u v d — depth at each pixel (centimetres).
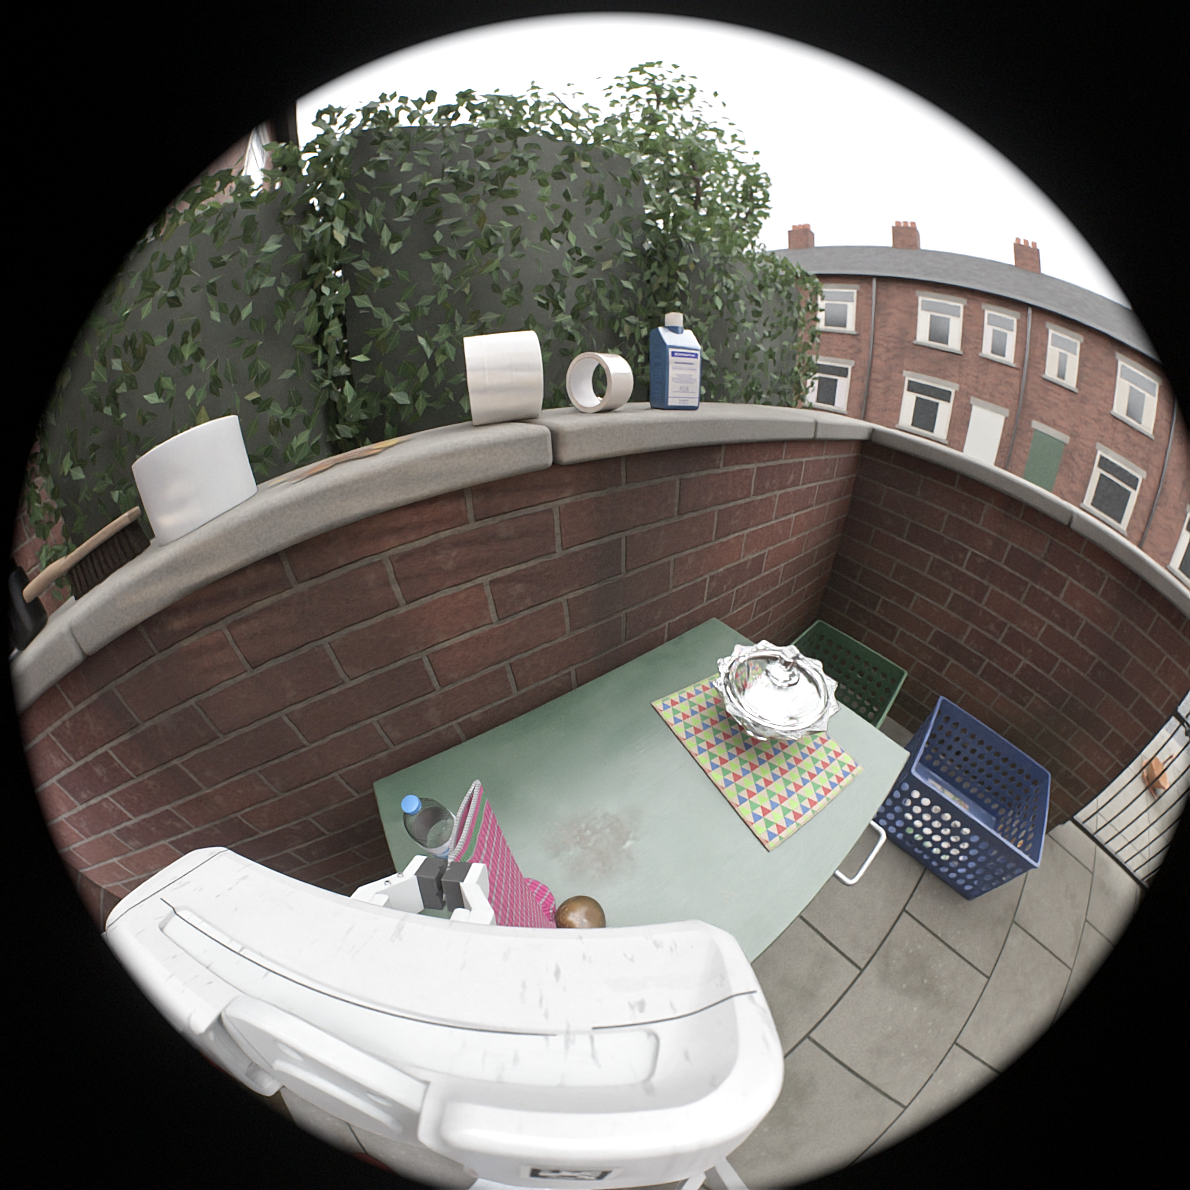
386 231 33.5
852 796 41.9
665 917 32.1
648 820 42.6
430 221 37.8
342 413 51.5
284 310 30.3
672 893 34.5
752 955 27.1
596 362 48.6
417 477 32.5
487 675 53.7
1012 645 69.3
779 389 112.4
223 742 29.8
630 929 8.1
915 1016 32.5
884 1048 28.5
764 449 66.4
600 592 59.3
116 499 21.5
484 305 56.4
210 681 26.8
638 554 60.2
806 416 71.7
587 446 42.3
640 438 46.0
